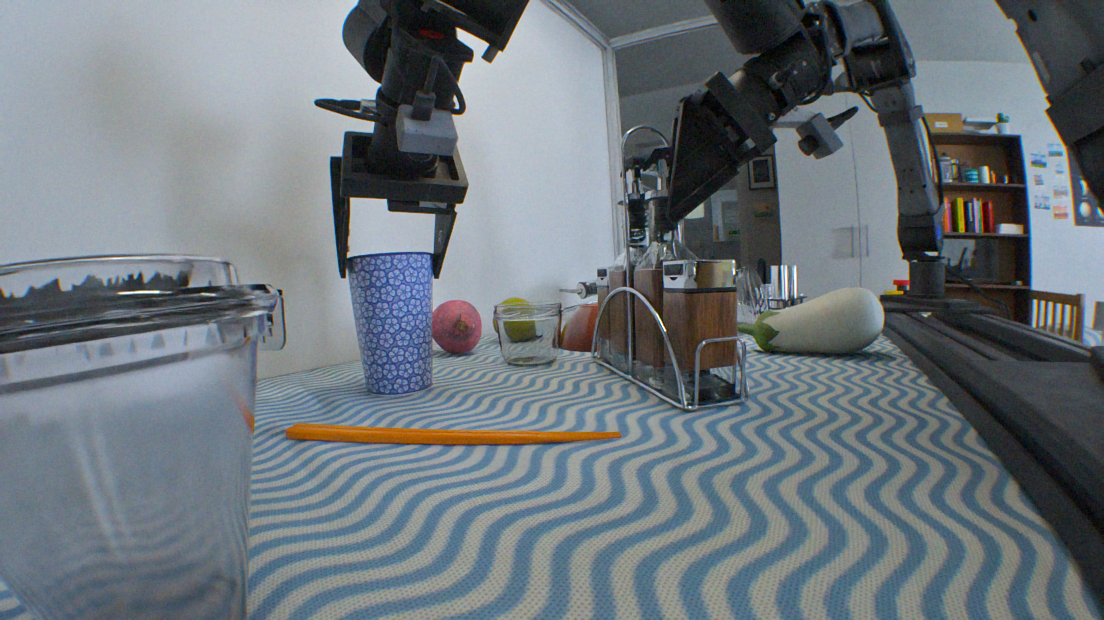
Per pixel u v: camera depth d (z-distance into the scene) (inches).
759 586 4.67
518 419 12.20
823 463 7.82
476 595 4.96
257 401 14.29
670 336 13.09
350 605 4.59
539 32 35.79
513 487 8.06
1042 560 3.21
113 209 11.86
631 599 4.78
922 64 87.69
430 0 9.27
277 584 4.77
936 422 8.78
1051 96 4.04
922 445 7.71
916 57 86.49
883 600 3.83
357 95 21.46
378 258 14.01
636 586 5.02
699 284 11.93
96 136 10.70
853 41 14.16
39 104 8.21
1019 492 4.89
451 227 14.40
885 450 7.87
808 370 15.65
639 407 12.76
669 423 11.19
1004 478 5.47
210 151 15.19
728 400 12.25
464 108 10.69
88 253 11.13
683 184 13.56
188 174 14.48
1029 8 3.44
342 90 20.61
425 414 12.87
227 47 14.84
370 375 14.92
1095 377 4.72
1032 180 74.81
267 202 17.89
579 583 5.17
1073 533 3.03
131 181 12.36
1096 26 2.25
